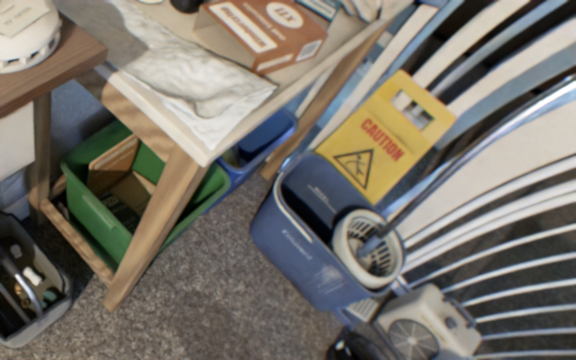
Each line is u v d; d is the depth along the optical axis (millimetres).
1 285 1154
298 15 519
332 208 1125
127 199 1226
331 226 1161
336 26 587
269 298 1156
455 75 1239
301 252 1047
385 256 1014
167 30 553
